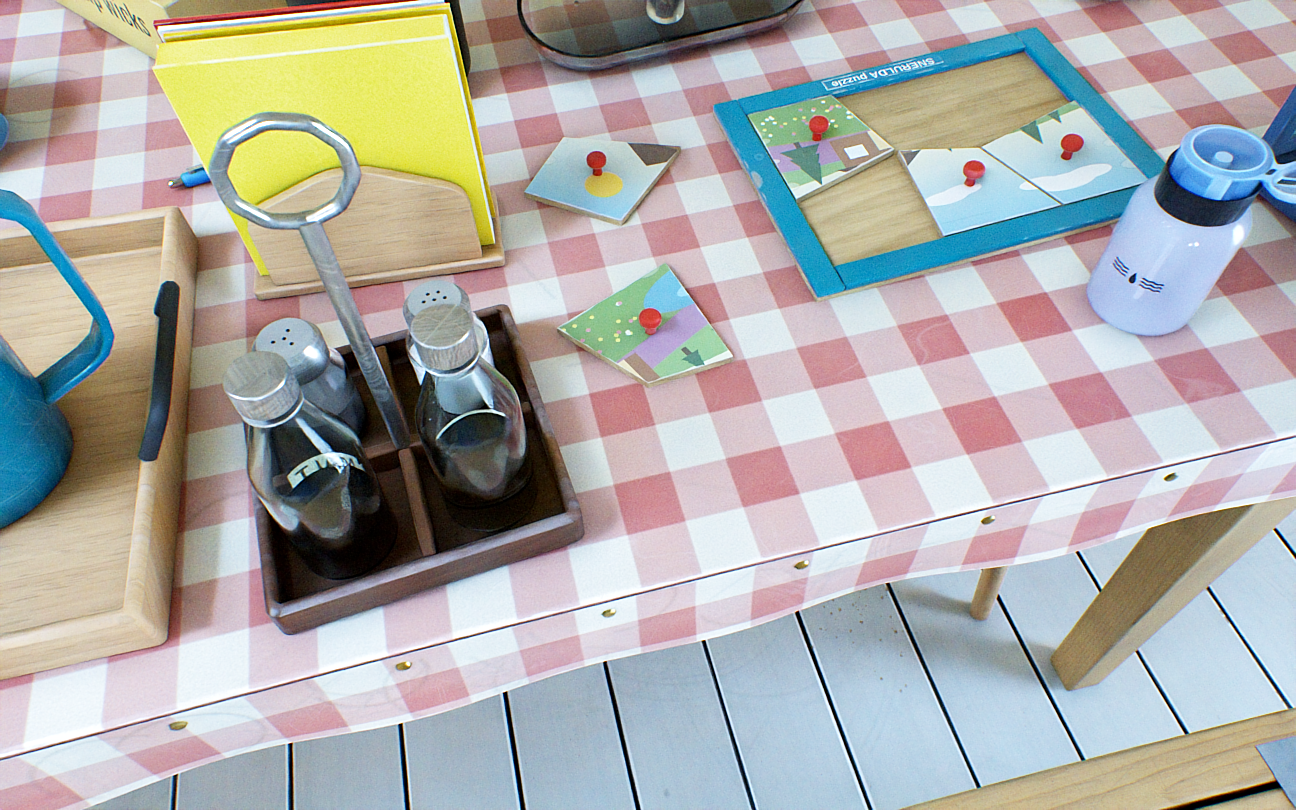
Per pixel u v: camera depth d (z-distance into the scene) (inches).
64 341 25.22
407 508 21.95
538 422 22.31
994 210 26.77
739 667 50.21
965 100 29.93
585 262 26.70
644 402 23.82
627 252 26.88
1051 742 47.64
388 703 21.83
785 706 48.97
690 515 21.91
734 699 49.25
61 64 32.44
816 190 27.63
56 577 21.31
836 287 25.33
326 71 21.73
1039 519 23.00
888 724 48.32
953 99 29.98
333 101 22.31
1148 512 24.13
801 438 23.05
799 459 22.70
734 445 22.99
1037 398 23.51
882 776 46.91
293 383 17.00
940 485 22.17
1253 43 31.13
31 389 21.68
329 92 22.13
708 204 27.90
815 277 25.56
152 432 21.08
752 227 27.29
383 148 23.50
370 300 26.10
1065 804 29.30
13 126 30.64
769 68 31.49
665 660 50.54
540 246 27.11
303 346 20.56
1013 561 24.17
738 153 28.69
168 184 28.55
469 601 20.86
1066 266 25.99
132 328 25.42
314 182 23.50
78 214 28.31
